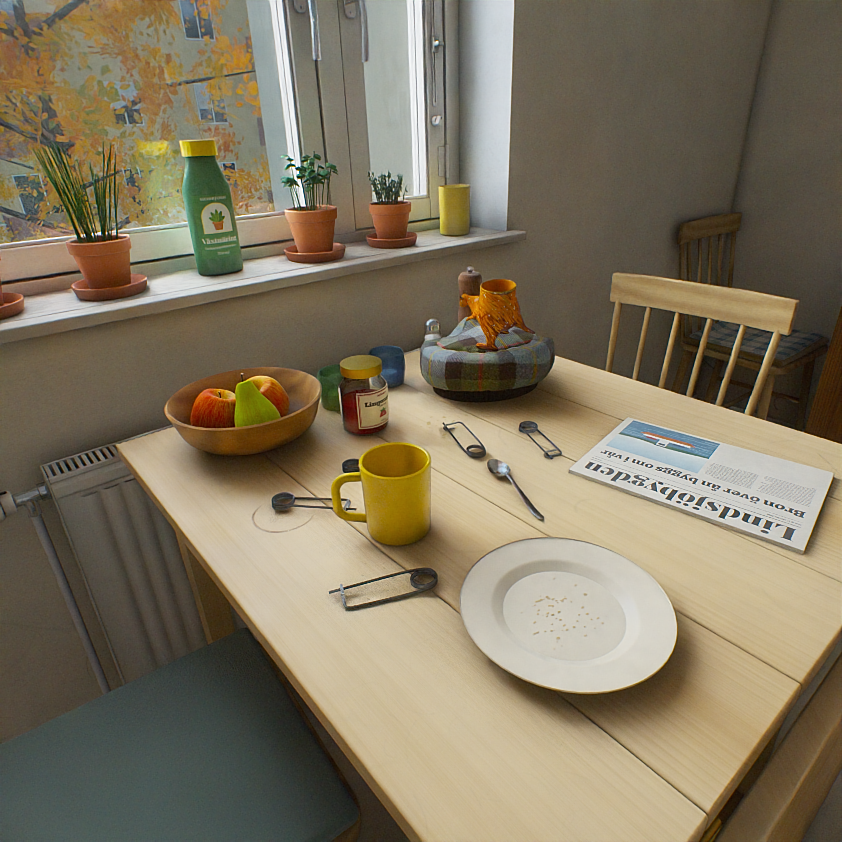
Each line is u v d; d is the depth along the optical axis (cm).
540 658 50.5
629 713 47.0
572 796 41.3
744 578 60.3
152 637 113.9
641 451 83.0
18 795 71.6
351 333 131.5
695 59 181.0
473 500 74.5
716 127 201.7
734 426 90.2
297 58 122.1
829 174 201.6
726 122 204.9
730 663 51.0
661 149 185.1
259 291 109.4
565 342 186.0
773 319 117.3
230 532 70.1
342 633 55.4
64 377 97.1
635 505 72.4
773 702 47.4
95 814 69.3
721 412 94.6
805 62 197.1
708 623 55.1
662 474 77.5
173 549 110.1
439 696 48.9
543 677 48.3
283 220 131.8
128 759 75.3
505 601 57.5
